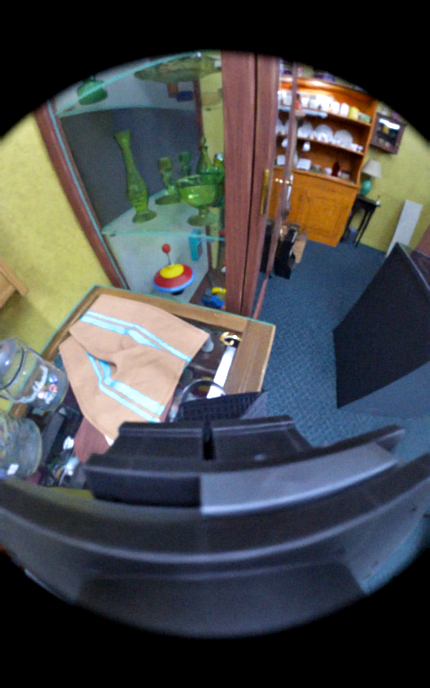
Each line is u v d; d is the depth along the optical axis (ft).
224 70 0.242
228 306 1.339
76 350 1.051
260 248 0.927
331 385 3.925
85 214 0.982
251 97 0.319
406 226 5.206
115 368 0.947
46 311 1.082
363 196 5.174
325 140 3.867
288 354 4.406
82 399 0.882
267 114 0.363
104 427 0.788
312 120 3.835
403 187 4.223
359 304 3.424
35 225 0.780
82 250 1.209
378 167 3.864
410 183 3.893
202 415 0.736
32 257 0.851
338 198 5.253
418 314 1.743
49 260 0.978
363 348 3.088
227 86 0.297
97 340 1.065
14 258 0.737
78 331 1.097
